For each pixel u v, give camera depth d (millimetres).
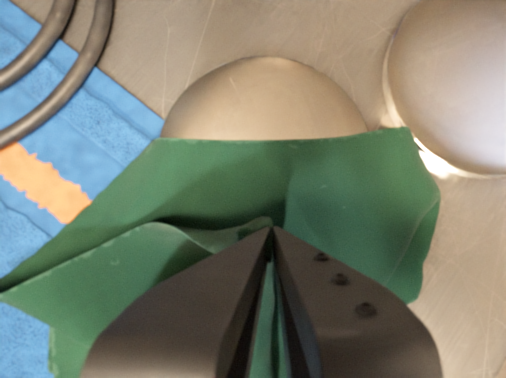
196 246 183
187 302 82
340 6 229
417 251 206
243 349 108
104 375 65
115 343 68
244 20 223
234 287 90
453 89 216
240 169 196
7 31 209
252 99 205
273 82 208
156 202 191
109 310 181
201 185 192
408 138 197
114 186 196
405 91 214
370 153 199
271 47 222
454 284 211
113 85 209
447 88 216
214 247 150
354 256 192
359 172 200
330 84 211
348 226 194
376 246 193
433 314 207
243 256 110
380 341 71
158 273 189
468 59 219
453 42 220
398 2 232
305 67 211
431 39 219
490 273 213
